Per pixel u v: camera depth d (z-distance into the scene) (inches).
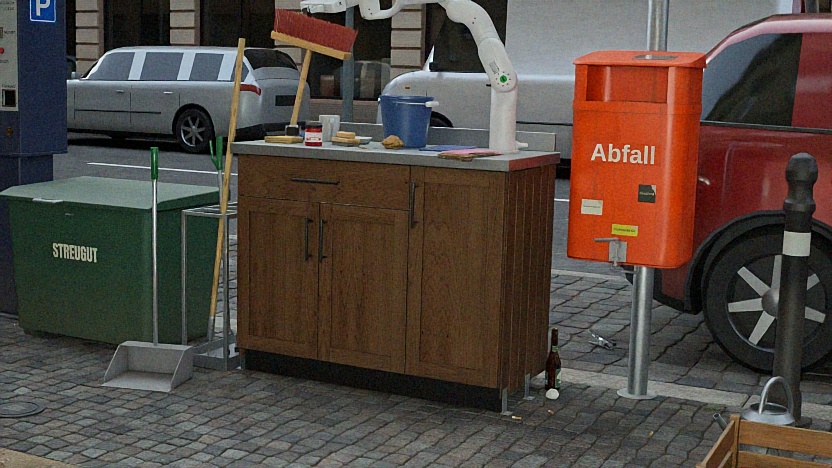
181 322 188.37
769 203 177.20
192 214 174.17
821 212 173.77
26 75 199.17
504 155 157.13
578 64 152.28
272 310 170.16
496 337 153.68
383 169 158.51
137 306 181.03
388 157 157.05
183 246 175.53
